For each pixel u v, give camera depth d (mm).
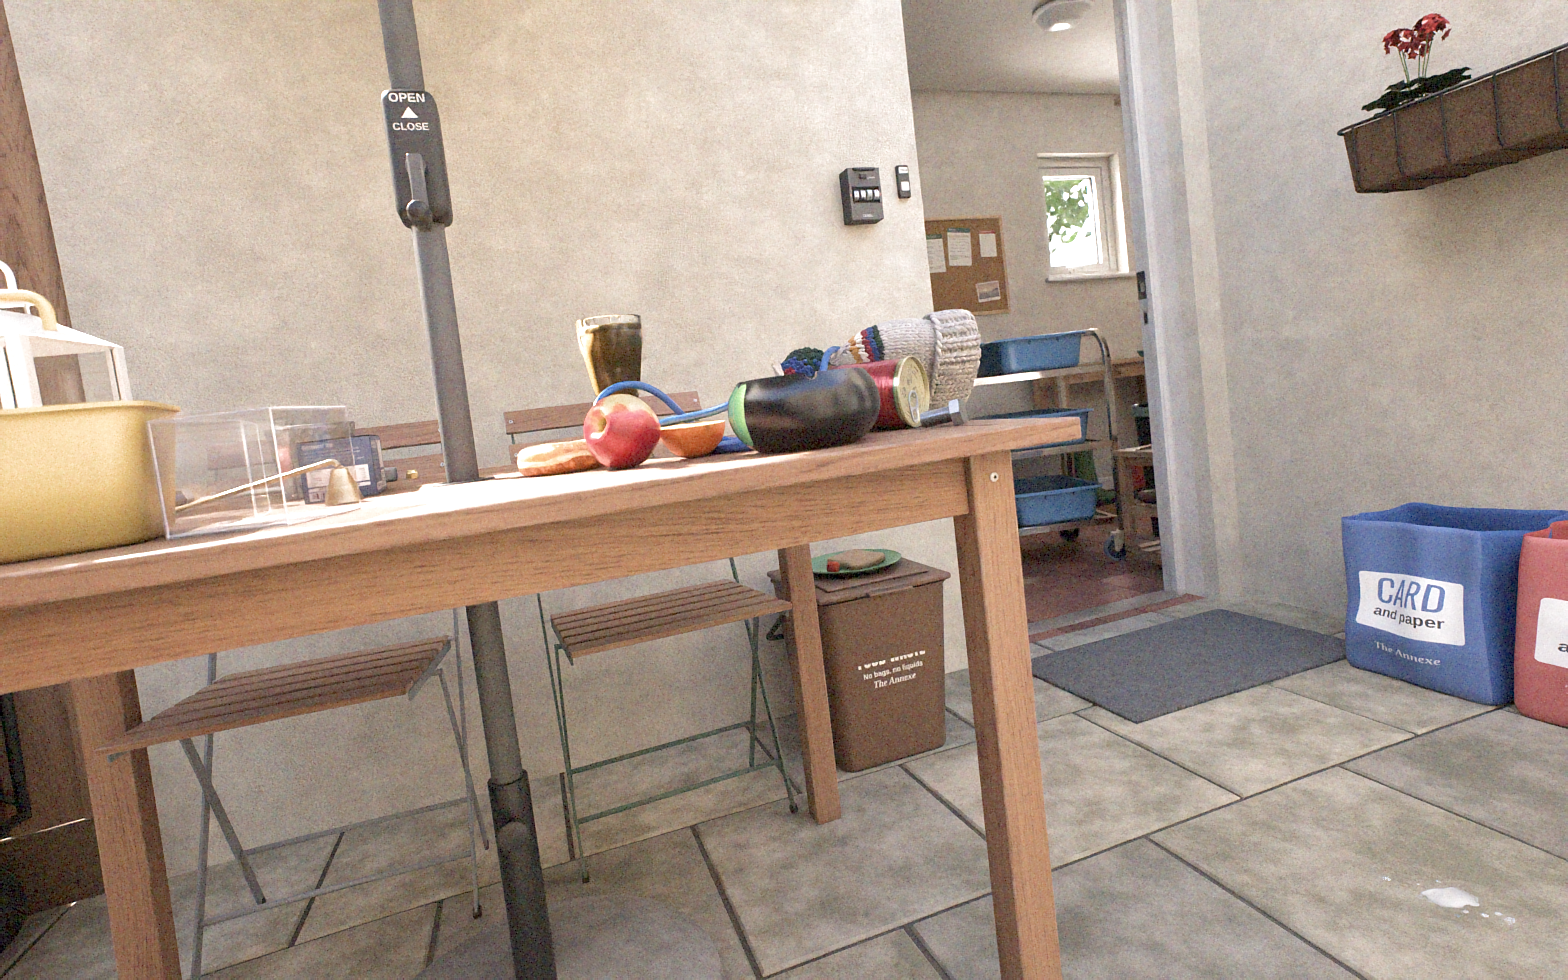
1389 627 1759
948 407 894
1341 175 2055
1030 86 4455
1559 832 1210
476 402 1728
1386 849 1204
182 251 1540
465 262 1714
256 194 1580
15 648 550
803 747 1472
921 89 4306
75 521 586
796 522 744
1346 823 1276
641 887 1324
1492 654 1602
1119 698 1821
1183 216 2415
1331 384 2151
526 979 973
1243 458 2443
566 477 803
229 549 538
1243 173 2314
